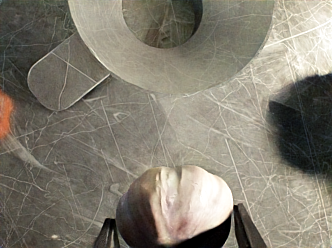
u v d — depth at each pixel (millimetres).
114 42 291
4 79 321
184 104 344
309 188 360
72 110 329
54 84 263
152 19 341
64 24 329
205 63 298
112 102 334
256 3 296
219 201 205
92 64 267
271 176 355
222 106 349
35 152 323
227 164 349
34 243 322
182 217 197
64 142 327
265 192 354
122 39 300
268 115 355
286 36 360
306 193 360
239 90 352
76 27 265
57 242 325
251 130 353
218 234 207
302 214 359
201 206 198
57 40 328
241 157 351
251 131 353
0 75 320
